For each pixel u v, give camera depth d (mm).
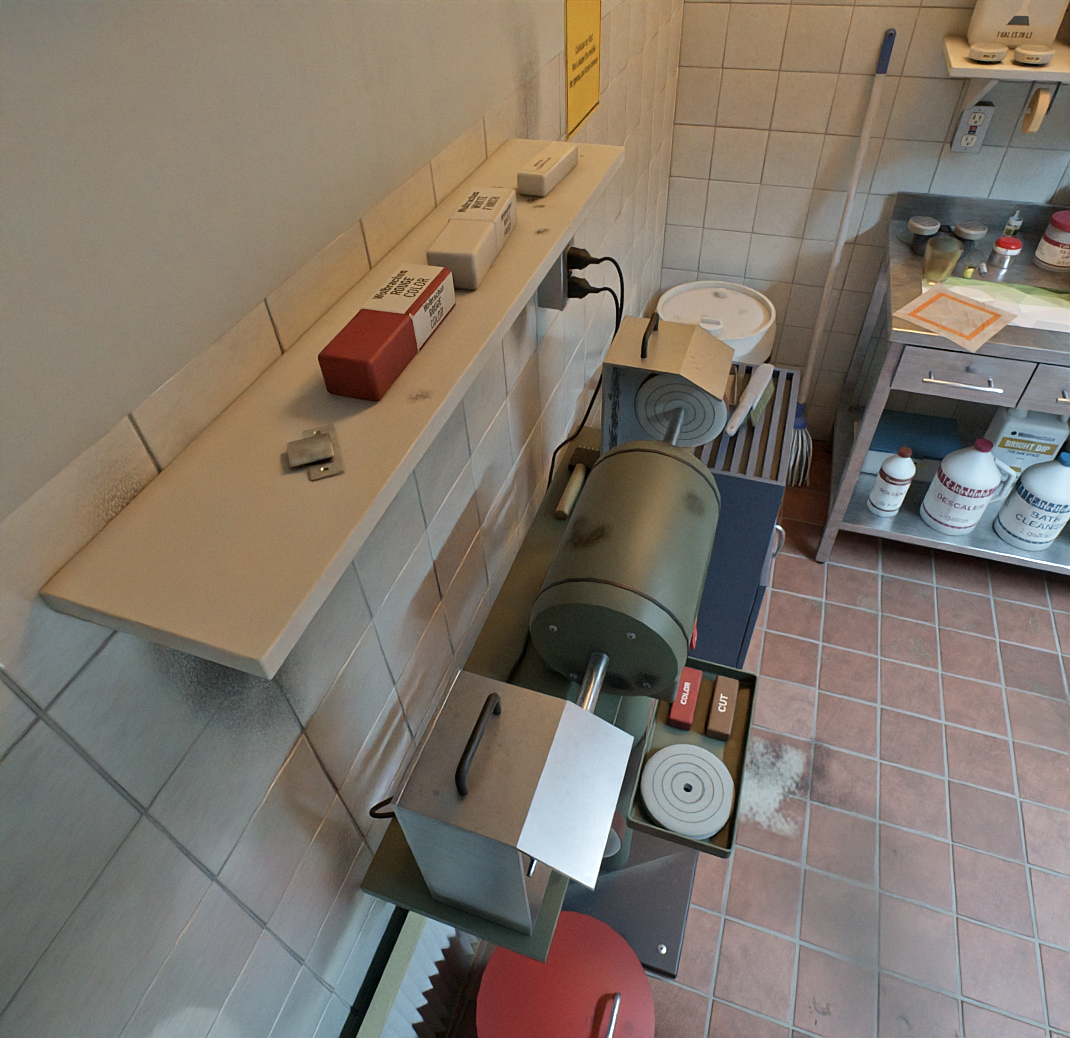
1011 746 1802
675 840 1094
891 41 1783
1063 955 1475
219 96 478
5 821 433
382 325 551
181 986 638
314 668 752
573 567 828
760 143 2063
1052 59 1571
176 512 464
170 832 583
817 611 2125
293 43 535
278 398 550
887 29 1790
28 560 414
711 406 1126
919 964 1476
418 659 1027
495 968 1190
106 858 519
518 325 1149
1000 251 1810
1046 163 1866
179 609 407
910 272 1834
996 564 2219
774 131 2031
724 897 1585
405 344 560
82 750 481
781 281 2317
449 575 1079
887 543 2302
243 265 533
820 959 1491
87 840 499
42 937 477
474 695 682
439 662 1113
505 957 1200
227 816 654
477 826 594
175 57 439
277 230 561
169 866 589
